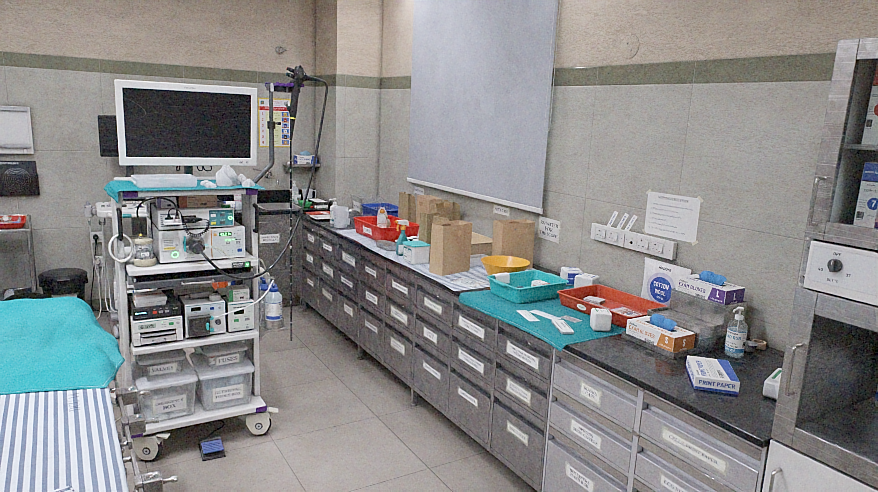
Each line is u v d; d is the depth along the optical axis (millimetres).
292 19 5543
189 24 5134
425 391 3608
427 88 4719
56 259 4982
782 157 2515
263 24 5427
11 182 4718
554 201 3683
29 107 4684
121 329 3024
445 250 3464
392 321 3915
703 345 2499
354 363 4361
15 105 4652
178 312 3024
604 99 3297
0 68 4565
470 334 3160
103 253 4596
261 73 5493
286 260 5361
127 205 4676
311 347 4615
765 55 2553
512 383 2885
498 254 3660
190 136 3113
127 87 2918
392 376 4176
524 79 3747
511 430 2917
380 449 3276
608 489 2407
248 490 2883
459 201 4560
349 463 3135
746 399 2097
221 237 3075
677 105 2916
